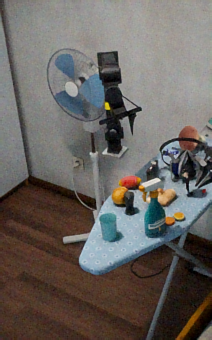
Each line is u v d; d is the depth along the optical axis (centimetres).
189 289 315.6
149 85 311.0
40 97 366.0
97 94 287.9
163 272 328.1
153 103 315.2
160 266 332.4
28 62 357.3
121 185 242.1
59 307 311.6
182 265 331.7
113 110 220.0
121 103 225.2
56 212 382.4
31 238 361.9
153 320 272.8
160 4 283.5
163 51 295.4
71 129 363.3
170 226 220.5
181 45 287.5
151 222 211.9
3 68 359.5
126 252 210.0
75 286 324.0
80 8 313.6
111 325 298.5
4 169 384.4
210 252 339.1
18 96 378.0
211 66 283.2
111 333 294.1
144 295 314.4
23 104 378.8
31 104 374.2
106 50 316.8
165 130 319.3
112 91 217.1
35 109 374.2
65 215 379.0
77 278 329.2
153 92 311.6
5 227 373.1
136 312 304.6
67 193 393.9
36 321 304.5
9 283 329.8
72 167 369.4
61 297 317.7
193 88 295.4
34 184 410.8
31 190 405.9
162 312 303.3
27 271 337.0
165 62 297.9
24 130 390.9
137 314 303.4
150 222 211.9
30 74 361.4
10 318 307.6
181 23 281.6
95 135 353.3
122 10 298.2
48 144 383.2
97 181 335.1
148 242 213.8
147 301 310.6
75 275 331.3
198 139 259.1
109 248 212.6
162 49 295.2
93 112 309.9
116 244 214.1
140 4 290.2
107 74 220.9
